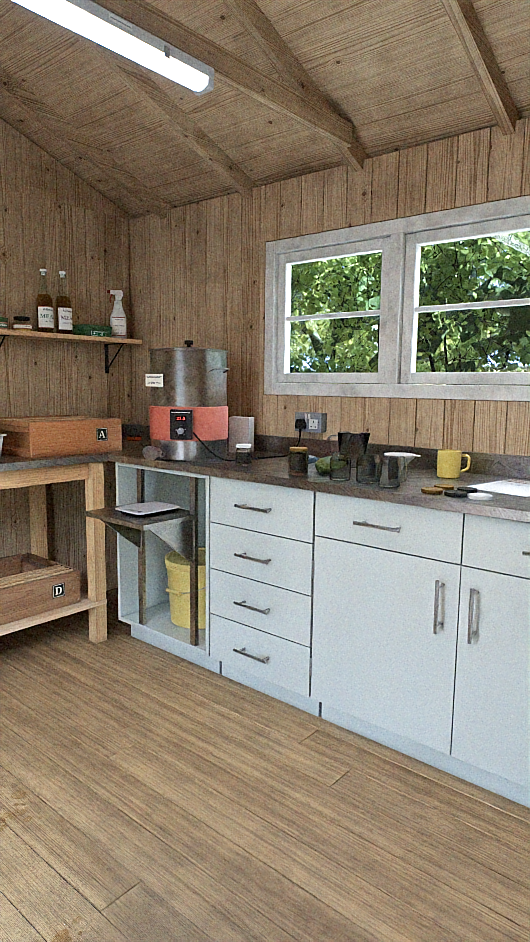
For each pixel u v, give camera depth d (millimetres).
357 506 2003
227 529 2396
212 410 2562
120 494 2837
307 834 1680
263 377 2963
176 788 1864
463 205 2266
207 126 2606
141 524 2329
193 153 2808
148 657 2748
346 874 1544
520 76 1991
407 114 2266
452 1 1728
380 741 2108
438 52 1981
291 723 2228
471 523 1761
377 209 2490
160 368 2537
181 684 2506
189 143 2629
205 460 2579
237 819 1734
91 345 3381
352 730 2180
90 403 3411
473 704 1807
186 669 2641
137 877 1530
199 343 3214
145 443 3306
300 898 1470
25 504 3176
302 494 2143
